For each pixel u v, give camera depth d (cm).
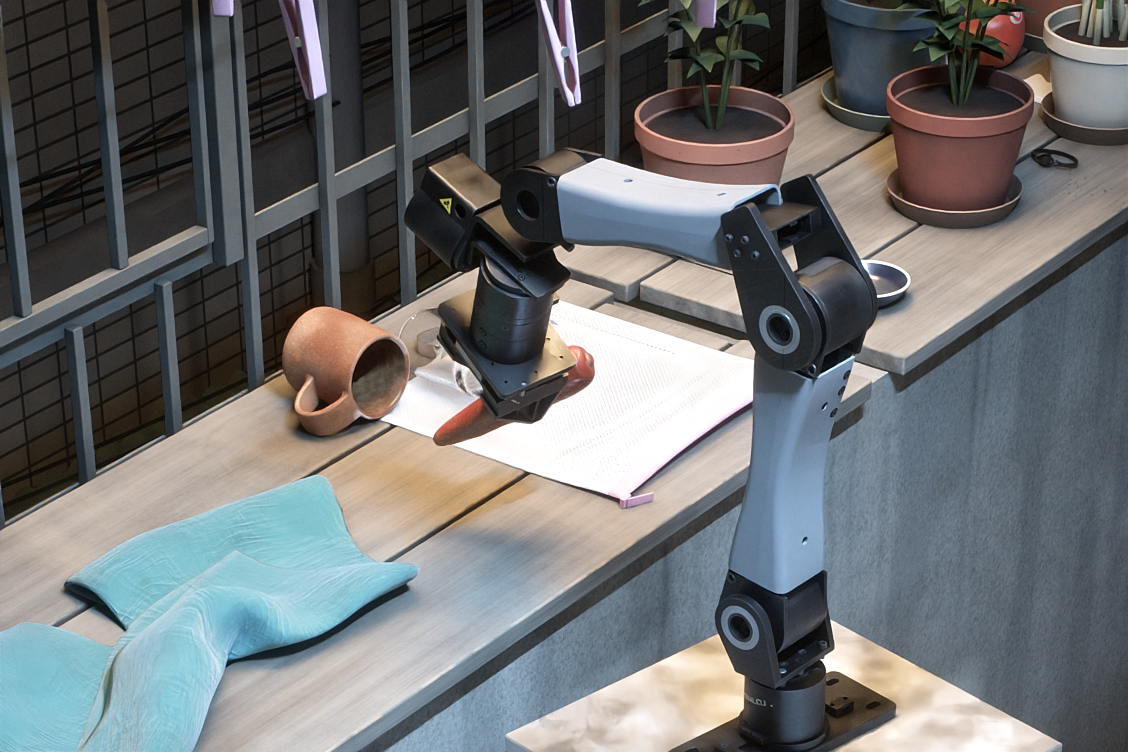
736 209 234.1
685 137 325.5
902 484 322.5
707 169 321.8
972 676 351.3
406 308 318.7
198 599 259.2
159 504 285.4
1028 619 358.6
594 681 285.8
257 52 627.0
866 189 343.3
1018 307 331.0
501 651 268.3
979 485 337.1
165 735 247.2
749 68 775.4
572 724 261.8
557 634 278.1
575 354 270.4
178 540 274.2
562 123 719.1
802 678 255.3
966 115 331.5
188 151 620.0
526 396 264.2
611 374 306.6
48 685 257.0
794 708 254.8
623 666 289.1
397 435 296.4
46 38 578.9
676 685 266.8
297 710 257.3
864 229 334.7
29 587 273.2
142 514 283.8
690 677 267.8
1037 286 333.0
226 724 255.5
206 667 254.0
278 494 280.3
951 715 263.1
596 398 302.6
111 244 286.2
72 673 259.0
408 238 320.8
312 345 296.4
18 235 275.0
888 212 338.3
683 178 323.3
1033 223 336.1
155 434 635.4
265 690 259.8
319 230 648.7
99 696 257.2
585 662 283.5
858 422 310.6
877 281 322.2
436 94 666.3
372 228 675.0
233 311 646.7
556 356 263.5
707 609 298.3
